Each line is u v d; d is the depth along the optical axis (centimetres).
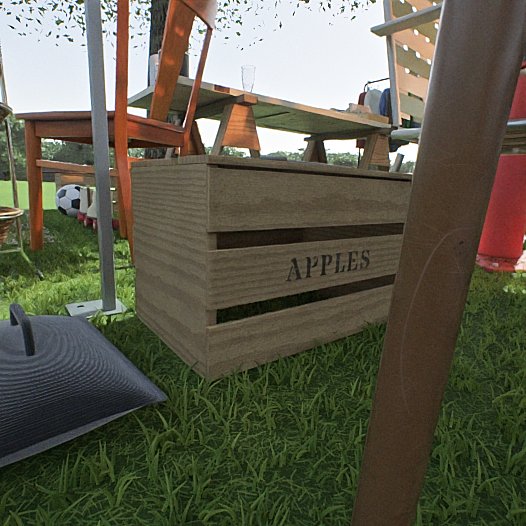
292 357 52.5
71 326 45.6
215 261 43.9
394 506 13.9
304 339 56.3
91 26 60.4
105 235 67.8
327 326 59.2
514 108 134.1
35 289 81.5
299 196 50.3
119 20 95.3
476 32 9.9
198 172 43.3
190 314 49.1
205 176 42.0
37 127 116.2
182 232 48.6
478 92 10.1
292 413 39.6
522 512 29.5
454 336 12.4
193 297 47.8
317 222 53.4
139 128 112.2
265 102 198.4
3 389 31.4
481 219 11.3
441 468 33.6
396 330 12.7
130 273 99.6
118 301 76.4
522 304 82.4
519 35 9.8
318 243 54.3
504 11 9.6
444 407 42.9
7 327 42.3
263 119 250.0
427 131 11.2
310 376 48.2
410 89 99.0
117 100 102.5
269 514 28.2
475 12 9.8
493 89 10.1
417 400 12.7
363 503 14.7
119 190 153.8
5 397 30.7
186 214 47.1
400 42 96.3
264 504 27.6
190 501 28.1
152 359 49.2
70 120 111.3
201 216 43.8
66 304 74.2
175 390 42.4
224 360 47.5
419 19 80.7
